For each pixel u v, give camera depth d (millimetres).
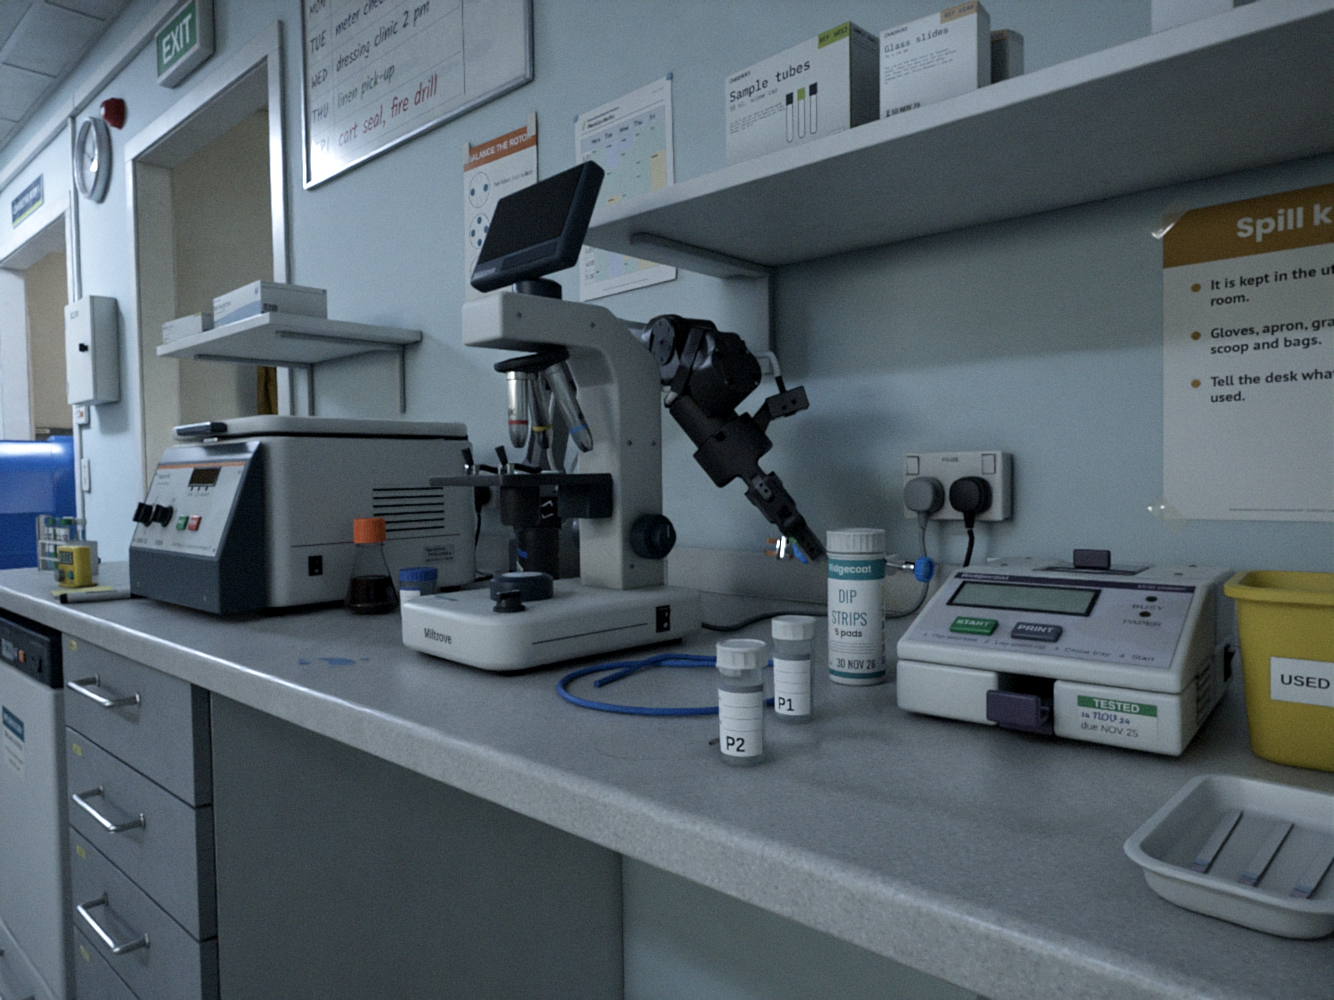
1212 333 832
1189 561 852
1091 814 425
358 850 1070
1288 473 796
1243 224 812
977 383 988
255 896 979
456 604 802
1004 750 523
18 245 3823
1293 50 576
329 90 1946
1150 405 870
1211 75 611
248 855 973
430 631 788
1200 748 521
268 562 1071
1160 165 793
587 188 790
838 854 385
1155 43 589
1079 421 916
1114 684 509
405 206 1765
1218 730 556
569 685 703
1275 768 485
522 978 1259
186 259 3024
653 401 909
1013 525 966
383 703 656
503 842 1232
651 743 548
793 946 1185
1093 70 616
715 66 1222
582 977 1345
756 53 1175
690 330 931
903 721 587
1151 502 871
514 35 1507
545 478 777
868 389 1080
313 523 1101
